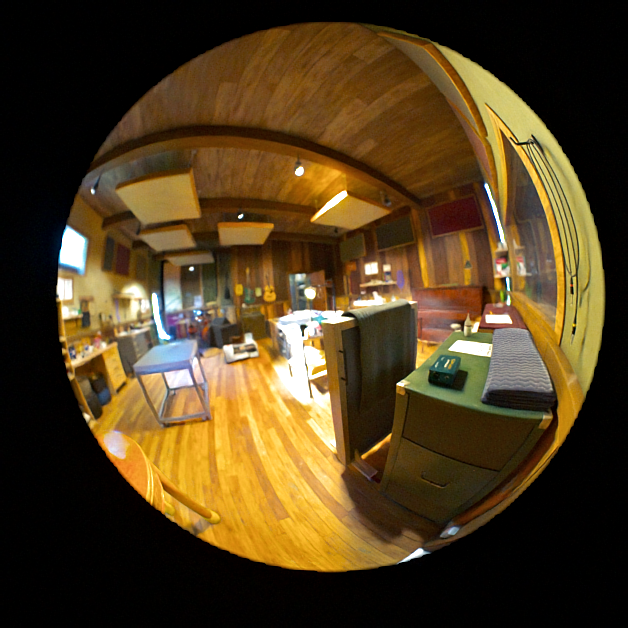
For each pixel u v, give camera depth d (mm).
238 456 803
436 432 319
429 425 345
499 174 586
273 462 820
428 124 991
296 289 8285
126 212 1064
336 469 777
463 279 2588
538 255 1118
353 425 753
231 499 342
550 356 152
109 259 1100
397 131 1249
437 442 307
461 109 333
